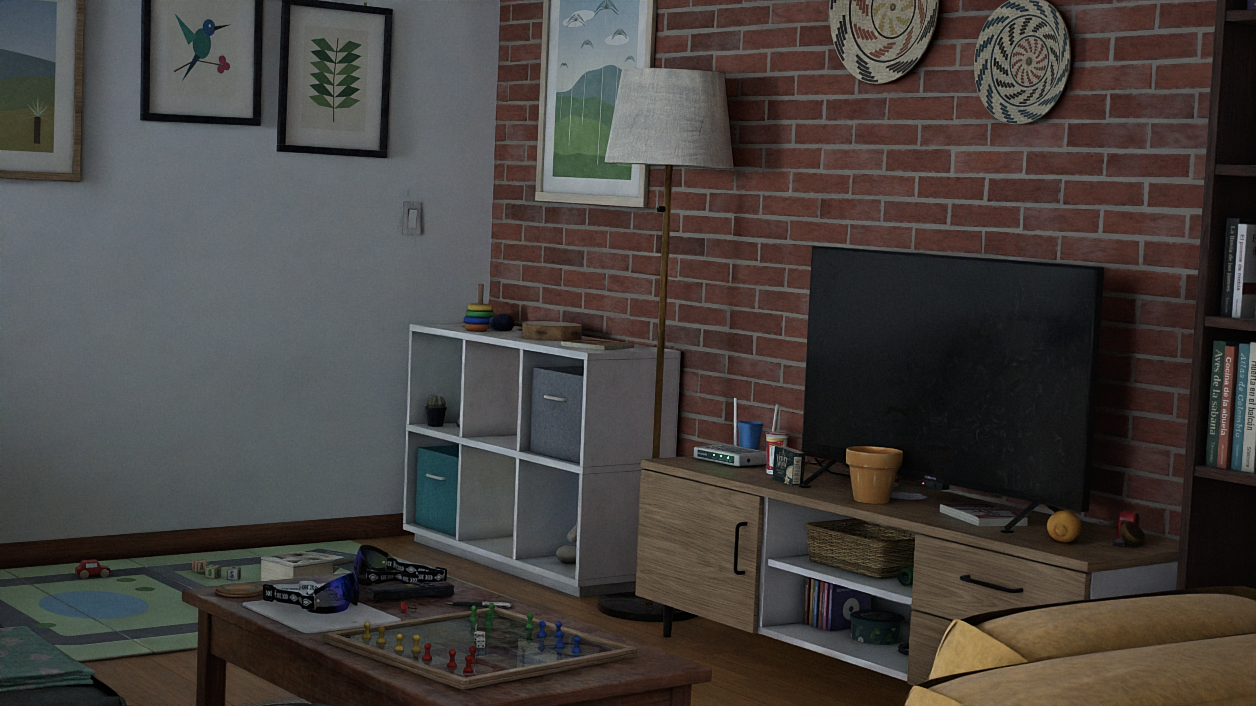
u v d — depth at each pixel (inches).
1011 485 179.82
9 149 229.32
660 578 209.94
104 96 236.24
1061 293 174.61
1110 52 183.58
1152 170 179.81
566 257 256.76
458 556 254.11
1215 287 160.63
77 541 239.03
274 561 219.51
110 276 238.89
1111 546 170.32
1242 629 80.66
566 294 256.99
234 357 249.95
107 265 238.52
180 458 246.79
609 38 247.34
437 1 262.94
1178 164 177.45
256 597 149.23
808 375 202.22
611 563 232.89
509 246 267.84
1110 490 184.41
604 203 248.12
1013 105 191.92
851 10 210.35
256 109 247.37
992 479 181.72
